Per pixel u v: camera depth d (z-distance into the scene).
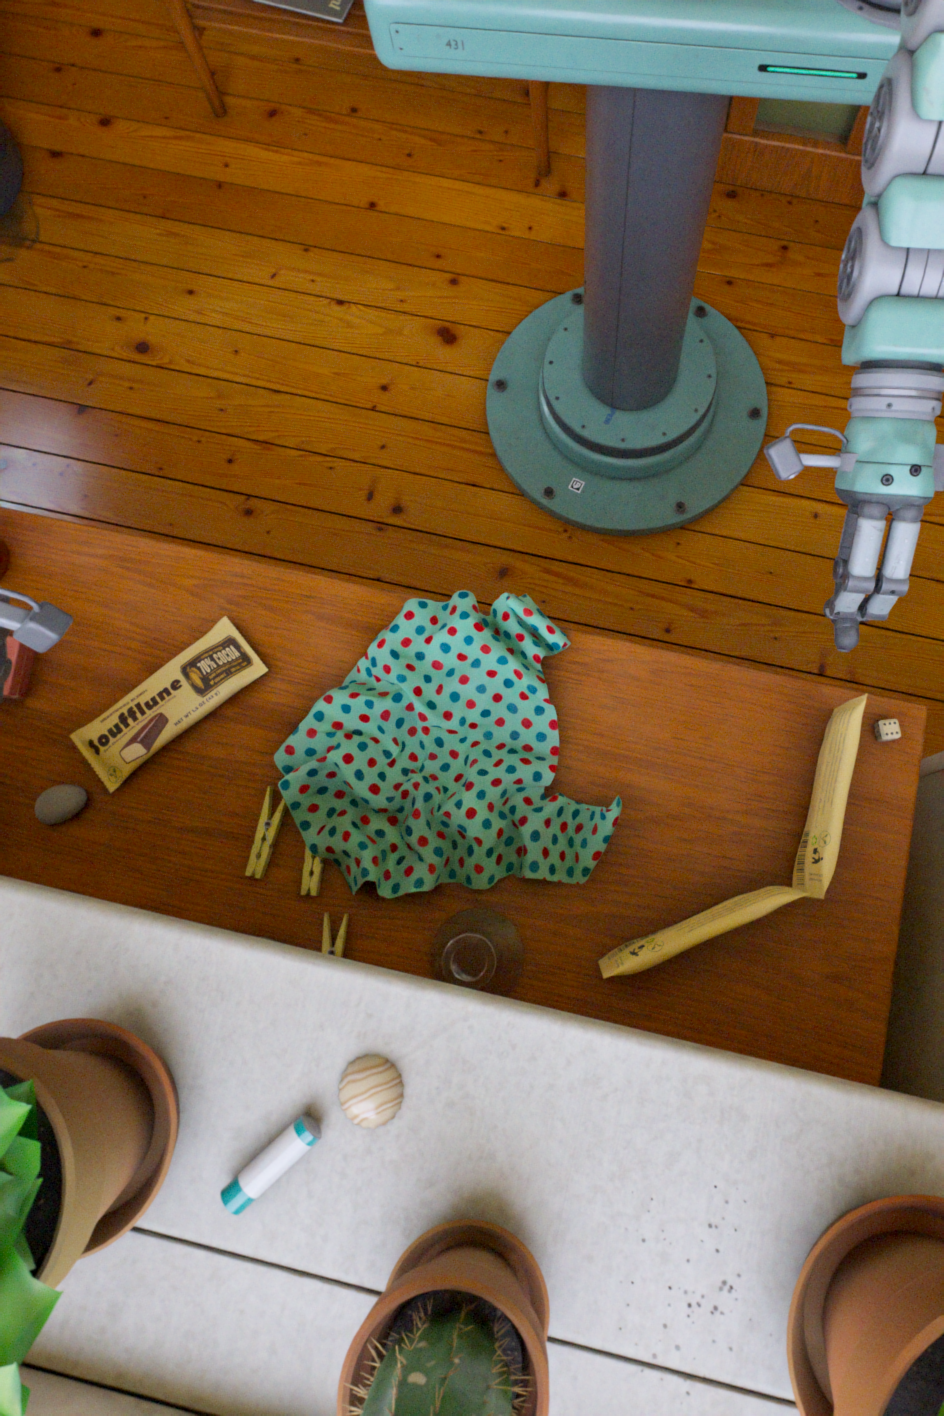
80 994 0.416
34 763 0.681
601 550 1.521
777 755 0.680
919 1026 0.714
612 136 0.948
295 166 1.733
